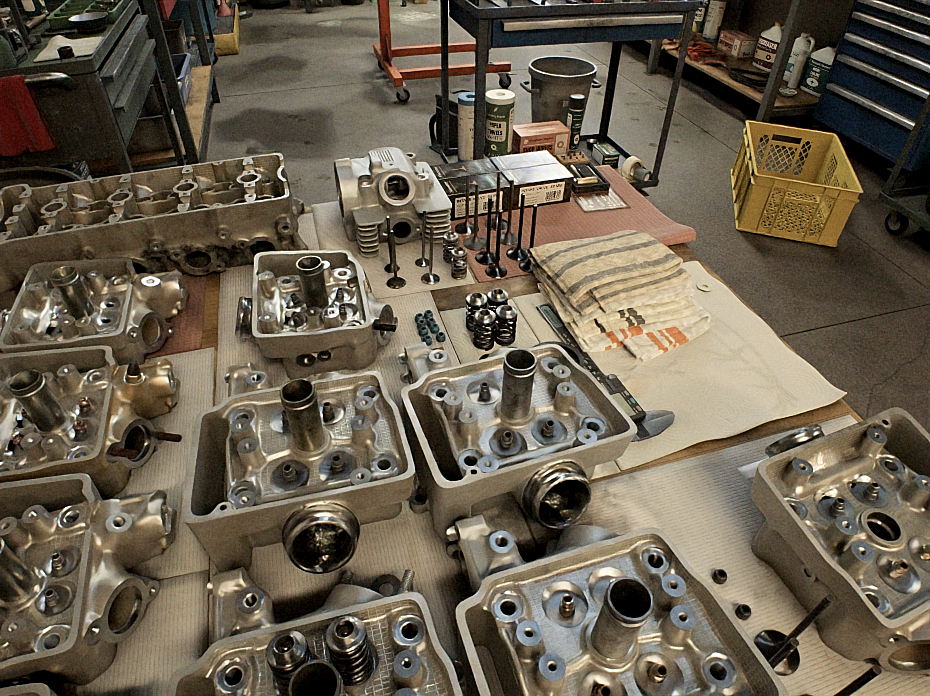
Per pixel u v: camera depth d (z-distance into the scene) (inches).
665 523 20.96
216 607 16.18
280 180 31.95
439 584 19.23
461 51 152.20
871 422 19.84
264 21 194.51
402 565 19.71
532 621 15.02
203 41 126.33
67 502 19.54
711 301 30.75
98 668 16.52
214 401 25.17
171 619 18.14
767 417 24.54
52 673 15.97
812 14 132.32
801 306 79.42
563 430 21.13
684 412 24.93
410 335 28.49
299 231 35.55
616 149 104.47
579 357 26.23
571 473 18.55
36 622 15.97
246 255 31.66
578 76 100.14
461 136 95.86
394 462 19.72
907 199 93.24
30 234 30.33
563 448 20.05
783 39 109.07
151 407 23.65
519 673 14.39
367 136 120.43
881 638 15.75
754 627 18.13
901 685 16.67
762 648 17.47
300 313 26.54
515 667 14.53
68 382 22.34
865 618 15.79
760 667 14.12
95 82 54.01
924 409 65.25
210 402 25.11
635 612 14.73
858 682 14.10
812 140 102.34
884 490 19.12
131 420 21.60
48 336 25.33
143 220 28.66
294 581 19.22
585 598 16.46
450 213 36.10
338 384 22.27
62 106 54.58
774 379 26.46
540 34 73.71
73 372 22.33
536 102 106.32
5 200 31.12
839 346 73.31
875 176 110.94
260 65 157.10
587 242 31.04
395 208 32.70
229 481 18.91
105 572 17.23
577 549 17.07
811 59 122.99
